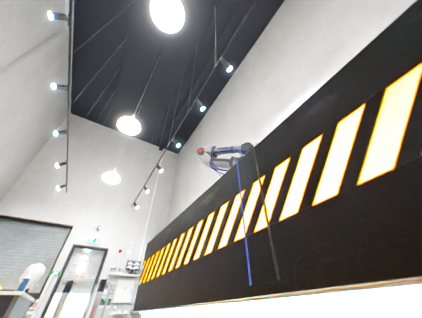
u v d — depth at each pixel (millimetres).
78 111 7438
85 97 6974
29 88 4430
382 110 355
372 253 292
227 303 561
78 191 6155
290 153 509
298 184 462
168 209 7571
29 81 4334
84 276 5125
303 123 505
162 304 888
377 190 314
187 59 6017
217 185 811
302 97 3143
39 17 3988
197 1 4913
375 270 283
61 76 5689
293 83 3471
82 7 4958
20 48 3800
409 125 306
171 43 5655
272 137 598
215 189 815
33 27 3929
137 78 6461
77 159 6684
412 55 336
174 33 5457
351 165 363
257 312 491
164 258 1090
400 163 300
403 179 290
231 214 663
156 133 8414
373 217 306
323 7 3458
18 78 3953
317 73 3030
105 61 6012
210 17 5182
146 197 7334
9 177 5020
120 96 6973
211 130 6430
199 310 708
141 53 5852
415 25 348
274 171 549
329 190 391
